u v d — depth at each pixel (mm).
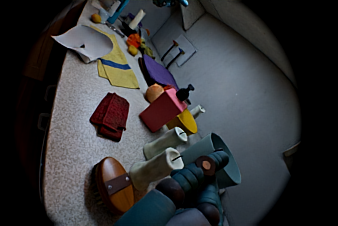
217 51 729
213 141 399
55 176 180
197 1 763
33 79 1074
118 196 194
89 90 329
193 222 65
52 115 227
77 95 293
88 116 285
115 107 334
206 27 814
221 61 701
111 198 185
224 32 715
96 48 414
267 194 442
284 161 427
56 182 176
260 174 481
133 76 518
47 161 182
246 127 558
